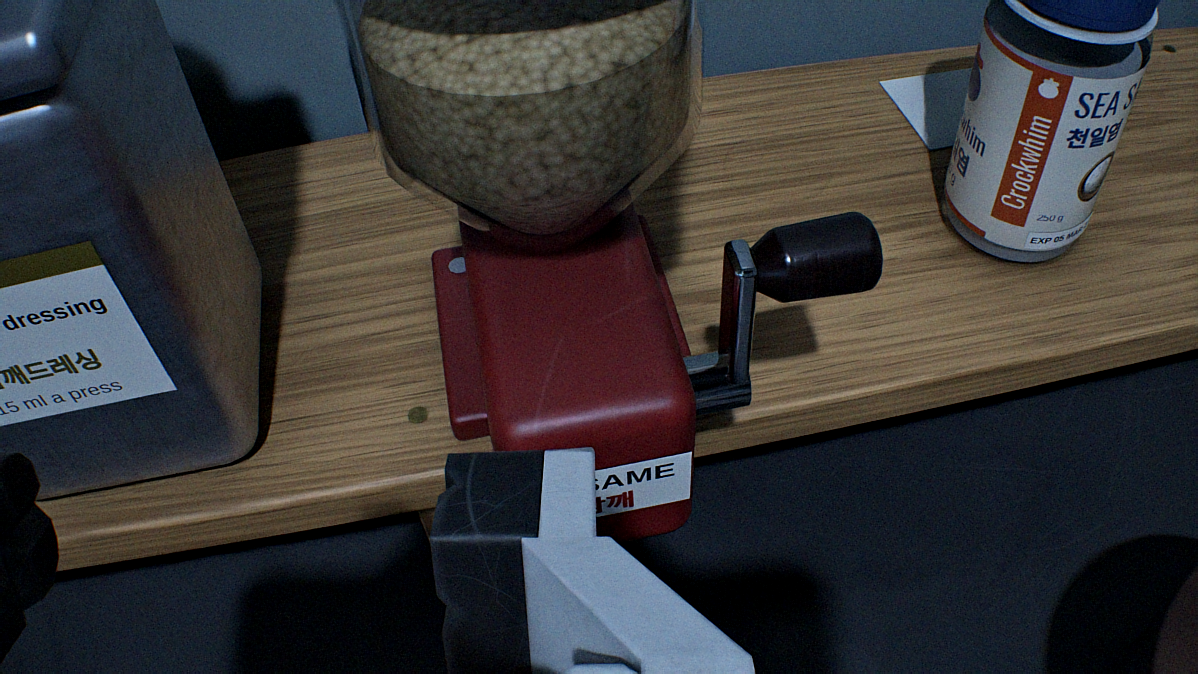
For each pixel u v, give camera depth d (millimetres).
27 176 205
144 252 235
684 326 340
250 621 375
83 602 380
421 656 364
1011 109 304
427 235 374
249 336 316
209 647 367
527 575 84
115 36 226
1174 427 416
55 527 295
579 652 78
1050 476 404
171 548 307
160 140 253
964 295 344
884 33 471
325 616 376
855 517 396
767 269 223
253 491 303
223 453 296
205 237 283
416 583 384
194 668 362
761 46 464
